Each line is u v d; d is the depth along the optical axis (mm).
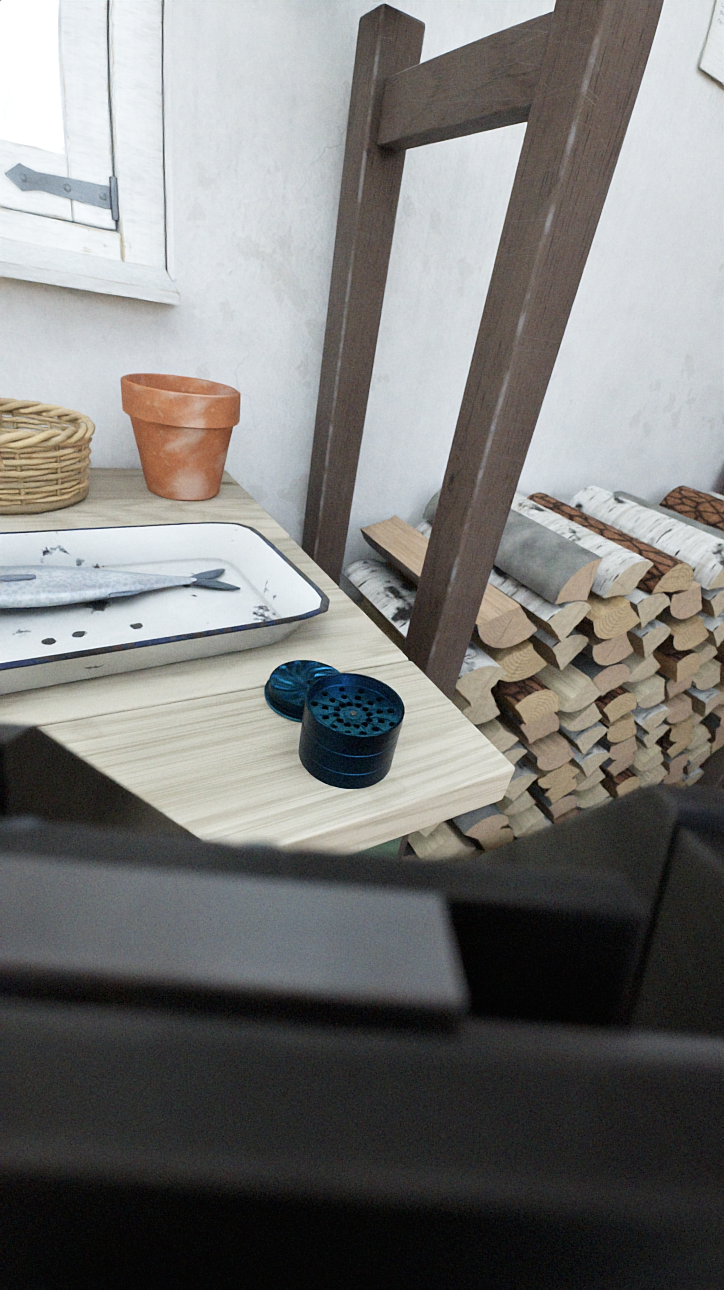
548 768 872
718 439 1224
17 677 282
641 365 989
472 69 424
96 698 303
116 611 378
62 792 64
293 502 804
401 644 826
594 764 964
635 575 721
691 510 1123
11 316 543
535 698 738
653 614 793
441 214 687
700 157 820
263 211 597
